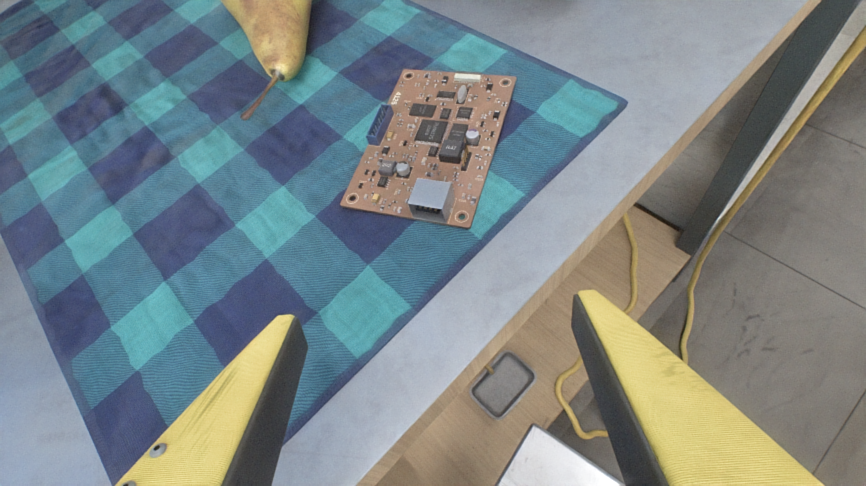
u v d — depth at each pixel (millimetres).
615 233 977
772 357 920
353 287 200
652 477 71
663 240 949
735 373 918
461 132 227
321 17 310
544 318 914
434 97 245
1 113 324
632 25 252
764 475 67
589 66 242
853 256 989
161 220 242
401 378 178
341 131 251
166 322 209
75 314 221
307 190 233
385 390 176
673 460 71
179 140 273
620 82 233
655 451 74
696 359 944
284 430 101
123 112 296
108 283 227
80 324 218
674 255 929
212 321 205
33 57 356
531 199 206
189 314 209
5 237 258
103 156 278
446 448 828
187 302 212
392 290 196
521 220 203
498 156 221
